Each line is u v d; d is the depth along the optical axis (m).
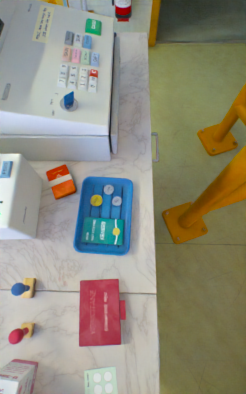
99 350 0.378
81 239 0.446
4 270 0.430
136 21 1.798
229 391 1.078
